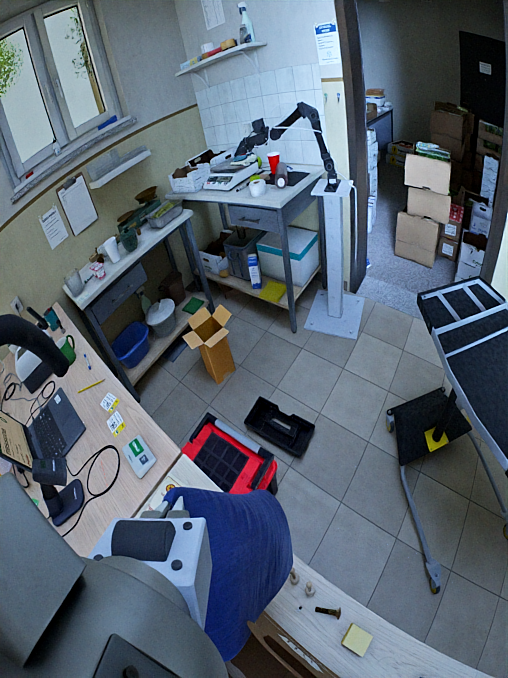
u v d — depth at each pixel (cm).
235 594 23.3
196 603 11.0
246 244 209.5
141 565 10.4
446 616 79.8
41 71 111.8
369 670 36.3
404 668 34.0
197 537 14.1
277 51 142.9
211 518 23.6
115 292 162.4
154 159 200.2
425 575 95.0
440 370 157.0
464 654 65.3
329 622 44.7
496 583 76.8
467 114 218.2
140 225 192.0
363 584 102.5
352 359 180.9
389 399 156.1
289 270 177.0
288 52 139.3
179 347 224.4
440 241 219.5
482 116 279.6
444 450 127.0
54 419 95.9
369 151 273.5
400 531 111.4
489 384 67.7
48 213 149.3
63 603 5.5
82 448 85.9
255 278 211.1
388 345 180.2
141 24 143.9
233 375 196.7
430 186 180.7
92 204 172.1
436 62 291.9
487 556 86.6
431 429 127.3
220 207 260.7
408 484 123.6
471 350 77.1
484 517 98.0
